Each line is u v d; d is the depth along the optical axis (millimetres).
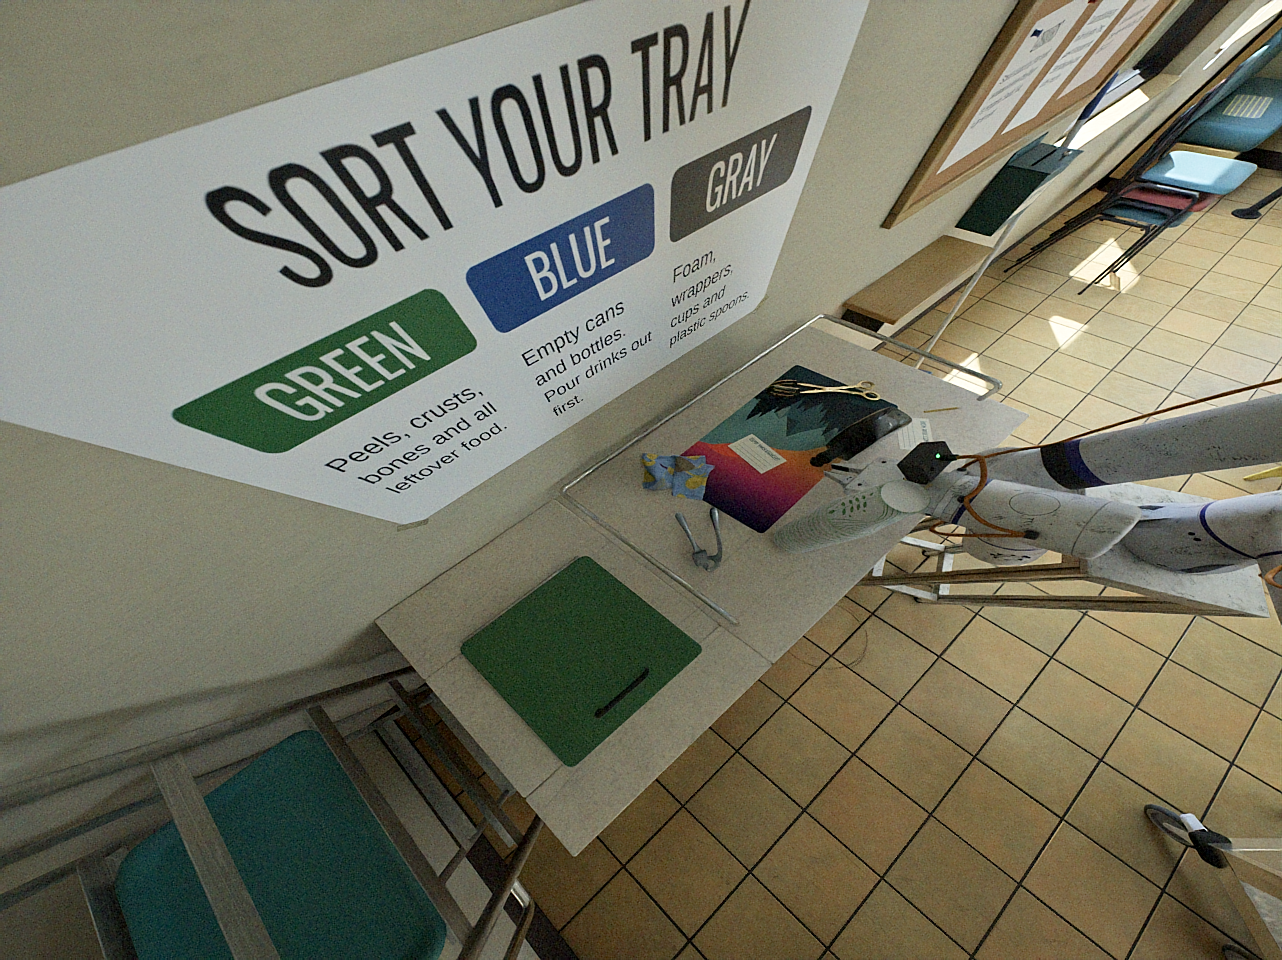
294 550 407
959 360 2078
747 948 1090
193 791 406
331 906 498
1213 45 1473
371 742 1282
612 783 541
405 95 194
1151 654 1367
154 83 149
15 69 131
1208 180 1722
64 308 178
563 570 686
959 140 642
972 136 664
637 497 757
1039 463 520
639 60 250
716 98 306
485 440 468
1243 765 1208
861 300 989
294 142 183
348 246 228
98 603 309
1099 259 2396
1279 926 918
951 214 996
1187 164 1798
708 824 1225
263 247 205
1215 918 1059
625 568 690
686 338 594
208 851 374
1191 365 1961
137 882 514
